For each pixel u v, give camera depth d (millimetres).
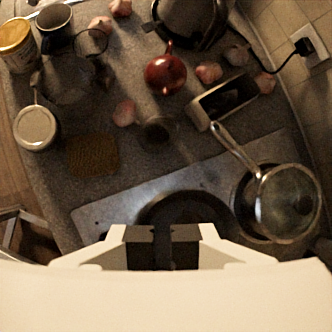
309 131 628
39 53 545
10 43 423
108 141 548
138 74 591
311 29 457
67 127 558
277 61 632
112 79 574
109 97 577
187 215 571
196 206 575
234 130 621
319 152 619
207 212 578
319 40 455
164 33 584
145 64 595
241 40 642
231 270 51
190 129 603
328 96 519
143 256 85
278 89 650
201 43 507
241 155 525
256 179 542
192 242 85
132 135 581
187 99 606
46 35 477
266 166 614
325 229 653
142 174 579
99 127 570
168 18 545
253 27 649
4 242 1205
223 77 625
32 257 1355
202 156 604
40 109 421
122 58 587
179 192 542
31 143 419
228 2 458
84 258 70
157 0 591
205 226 96
